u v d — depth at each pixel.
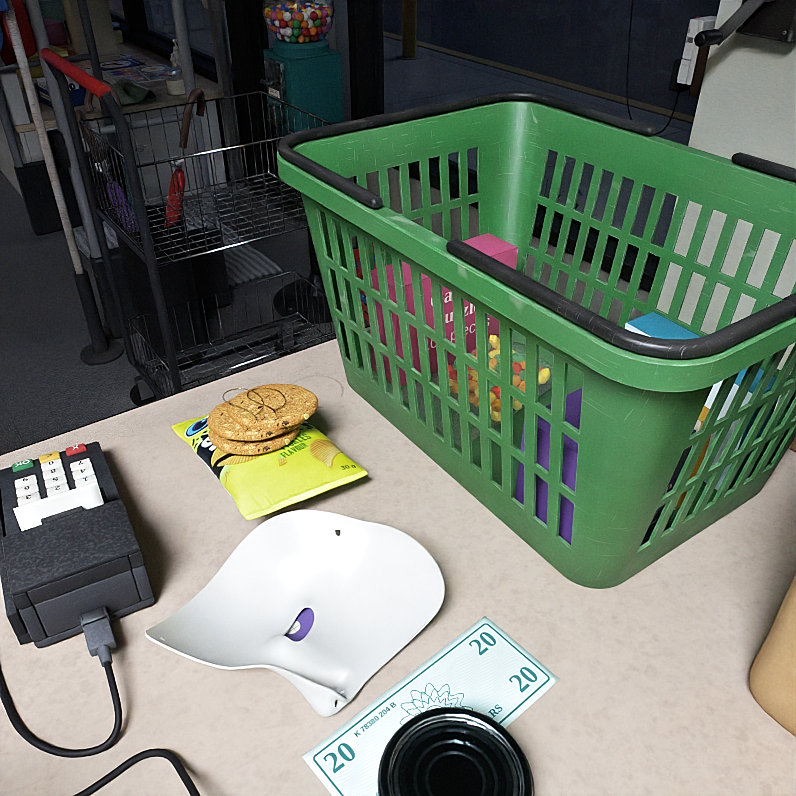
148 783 0.433
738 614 0.528
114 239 3.259
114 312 2.539
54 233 3.330
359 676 0.481
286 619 0.522
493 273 0.438
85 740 0.455
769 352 0.403
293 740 0.454
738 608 0.532
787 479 0.641
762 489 0.631
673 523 0.538
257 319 2.706
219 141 3.637
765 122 1.424
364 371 0.699
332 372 0.776
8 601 0.497
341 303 0.673
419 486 0.636
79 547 0.498
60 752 0.444
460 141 0.740
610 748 0.449
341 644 0.504
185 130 2.097
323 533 0.550
